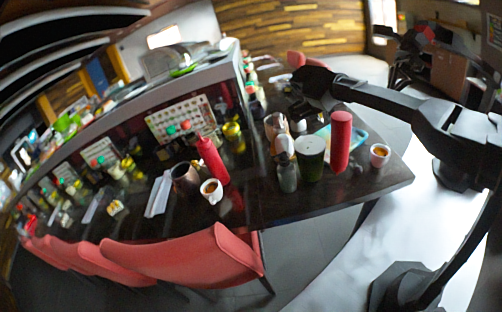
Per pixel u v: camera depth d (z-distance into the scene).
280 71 1.529
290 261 1.016
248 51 4.361
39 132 2.934
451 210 0.365
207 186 0.556
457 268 0.117
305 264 0.978
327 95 0.257
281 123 0.543
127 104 0.663
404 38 0.248
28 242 0.447
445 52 1.510
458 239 0.292
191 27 5.289
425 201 0.430
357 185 0.479
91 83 5.352
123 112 0.683
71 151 0.744
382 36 0.280
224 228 0.389
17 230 0.780
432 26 0.188
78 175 0.898
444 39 0.197
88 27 1.687
